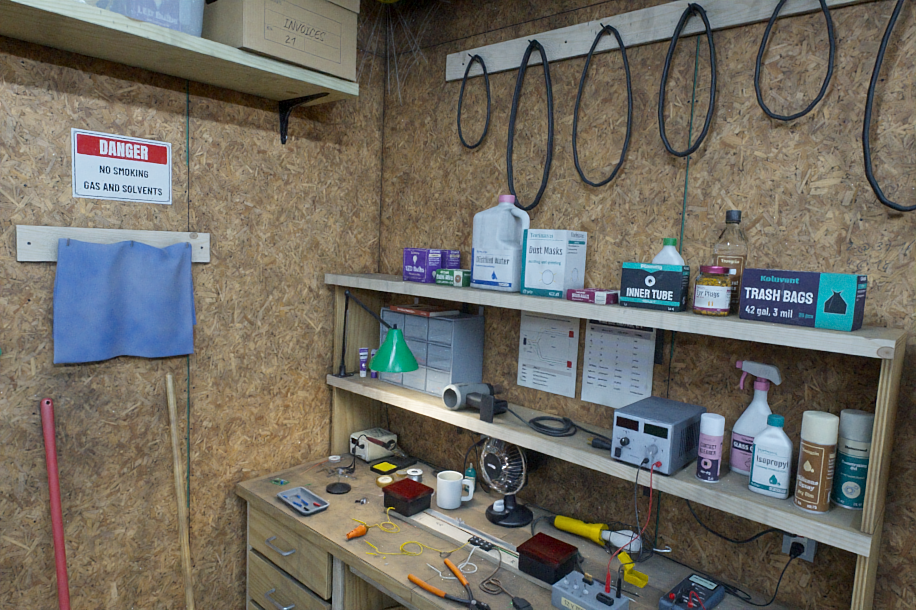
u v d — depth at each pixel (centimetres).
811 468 120.4
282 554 175.3
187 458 187.1
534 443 159.6
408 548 160.8
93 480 167.2
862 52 128.8
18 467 153.4
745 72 144.5
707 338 153.6
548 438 159.8
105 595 172.8
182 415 184.4
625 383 168.9
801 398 139.9
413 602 141.7
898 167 125.6
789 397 141.6
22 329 150.9
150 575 182.1
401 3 222.1
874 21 127.1
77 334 154.6
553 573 142.3
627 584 148.4
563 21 177.1
